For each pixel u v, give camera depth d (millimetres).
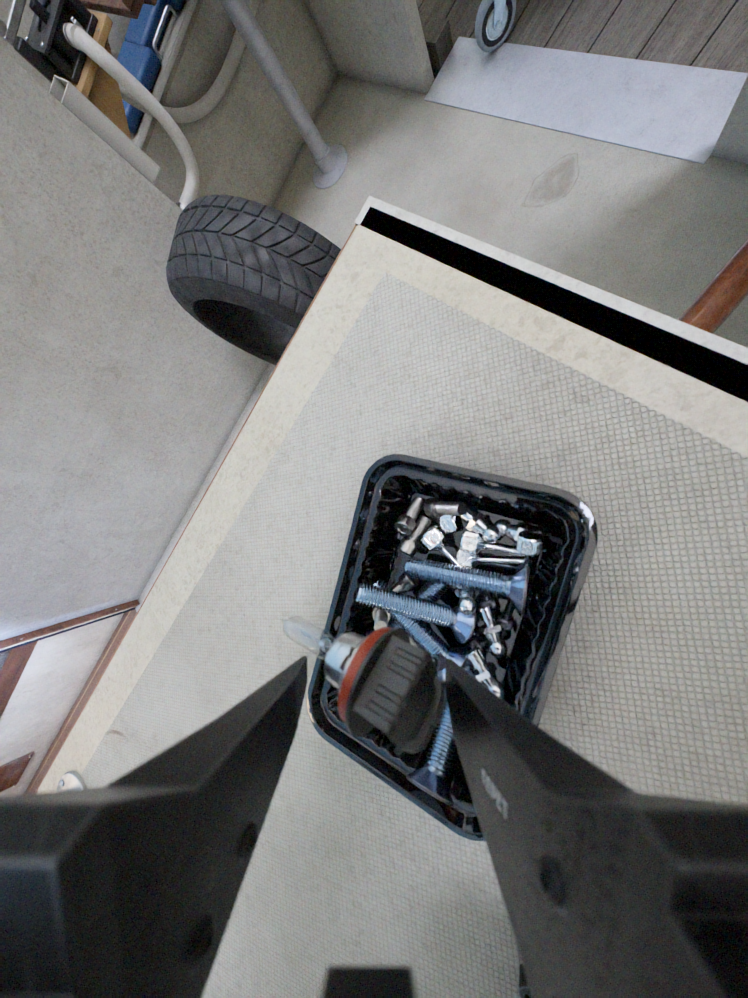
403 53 1108
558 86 992
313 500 251
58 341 934
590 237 939
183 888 54
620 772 163
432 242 219
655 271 871
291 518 259
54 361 954
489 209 1066
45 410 1009
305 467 255
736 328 797
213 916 62
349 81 1332
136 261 944
